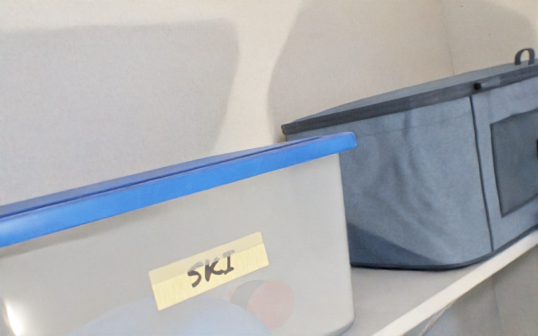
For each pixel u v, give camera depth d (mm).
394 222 688
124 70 717
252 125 845
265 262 474
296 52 917
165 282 415
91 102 685
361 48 1024
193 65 785
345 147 516
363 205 716
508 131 686
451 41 1206
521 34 1090
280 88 887
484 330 1214
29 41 643
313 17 949
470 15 1161
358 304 621
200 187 414
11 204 530
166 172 466
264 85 866
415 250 679
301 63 922
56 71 660
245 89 842
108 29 707
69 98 668
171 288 417
